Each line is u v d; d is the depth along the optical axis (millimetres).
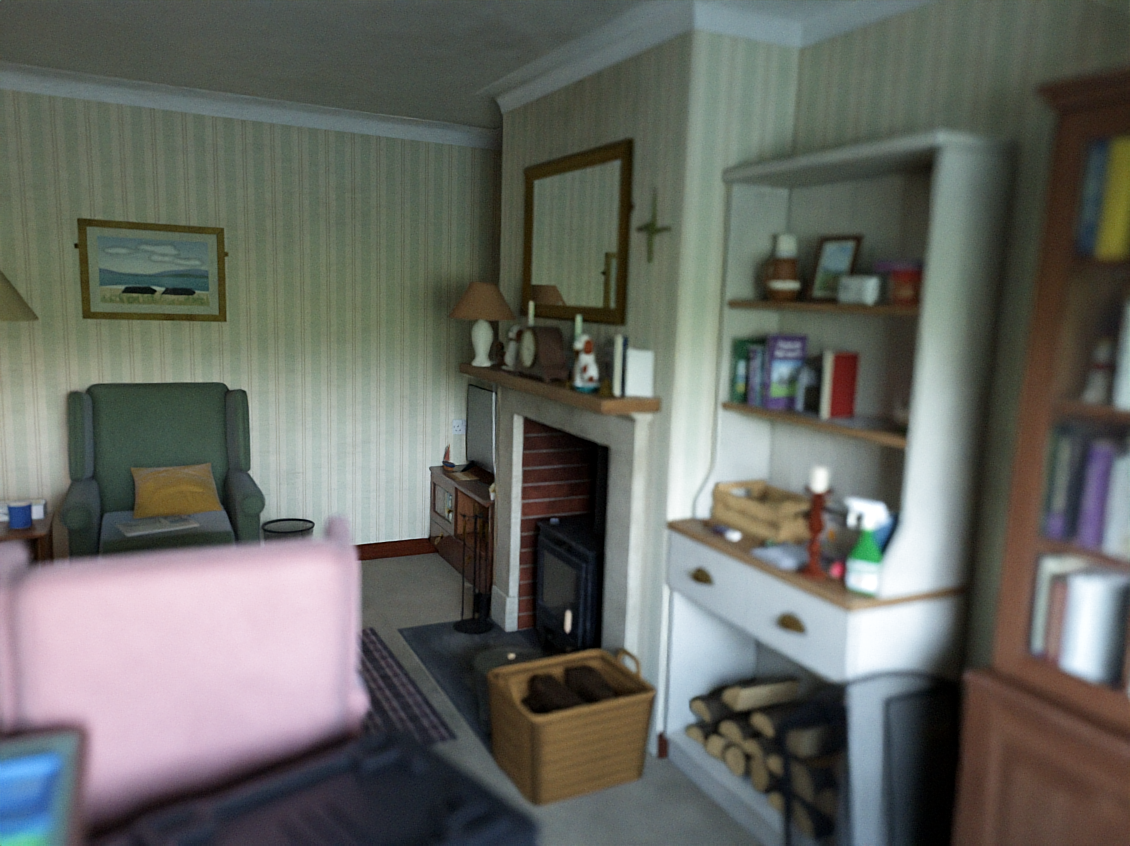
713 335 2781
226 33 3182
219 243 4334
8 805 1353
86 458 3947
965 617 2286
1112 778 1600
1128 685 1621
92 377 4196
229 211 4352
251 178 4375
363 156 4597
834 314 2623
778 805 2476
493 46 3194
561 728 2588
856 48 2560
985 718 1827
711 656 2918
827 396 2440
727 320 2750
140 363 4276
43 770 1444
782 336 2621
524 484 3876
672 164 2716
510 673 2886
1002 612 1844
